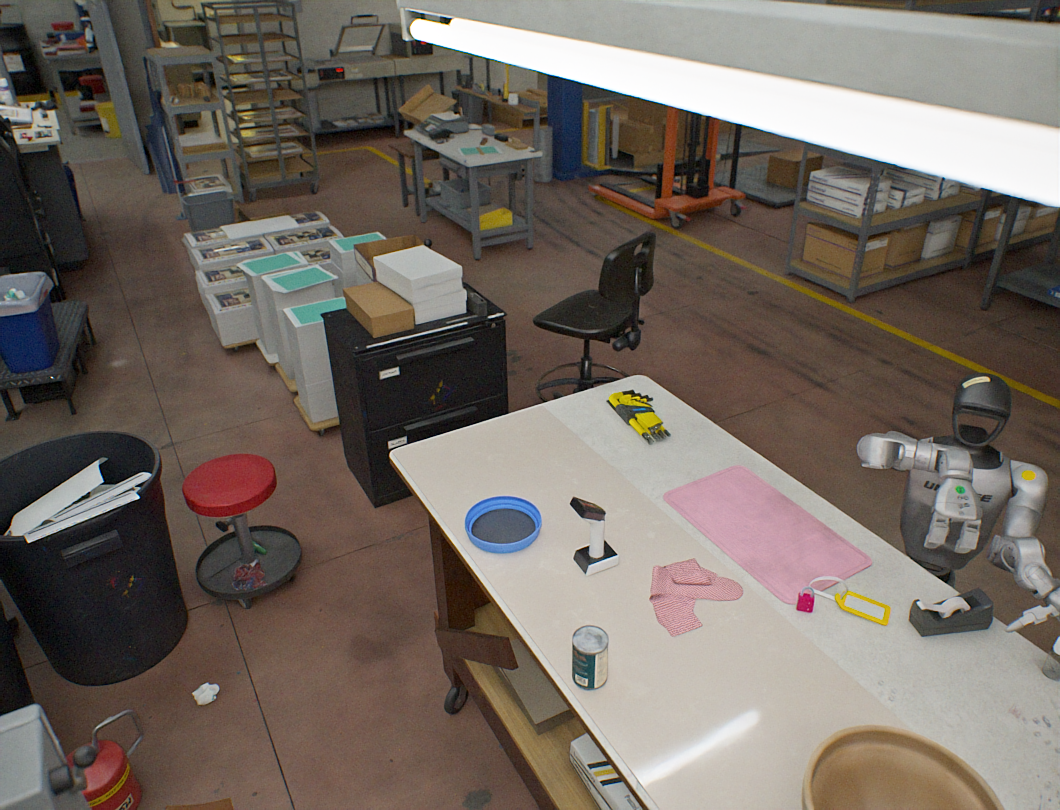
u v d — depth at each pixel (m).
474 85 6.288
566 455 2.144
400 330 3.214
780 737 1.395
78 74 11.612
